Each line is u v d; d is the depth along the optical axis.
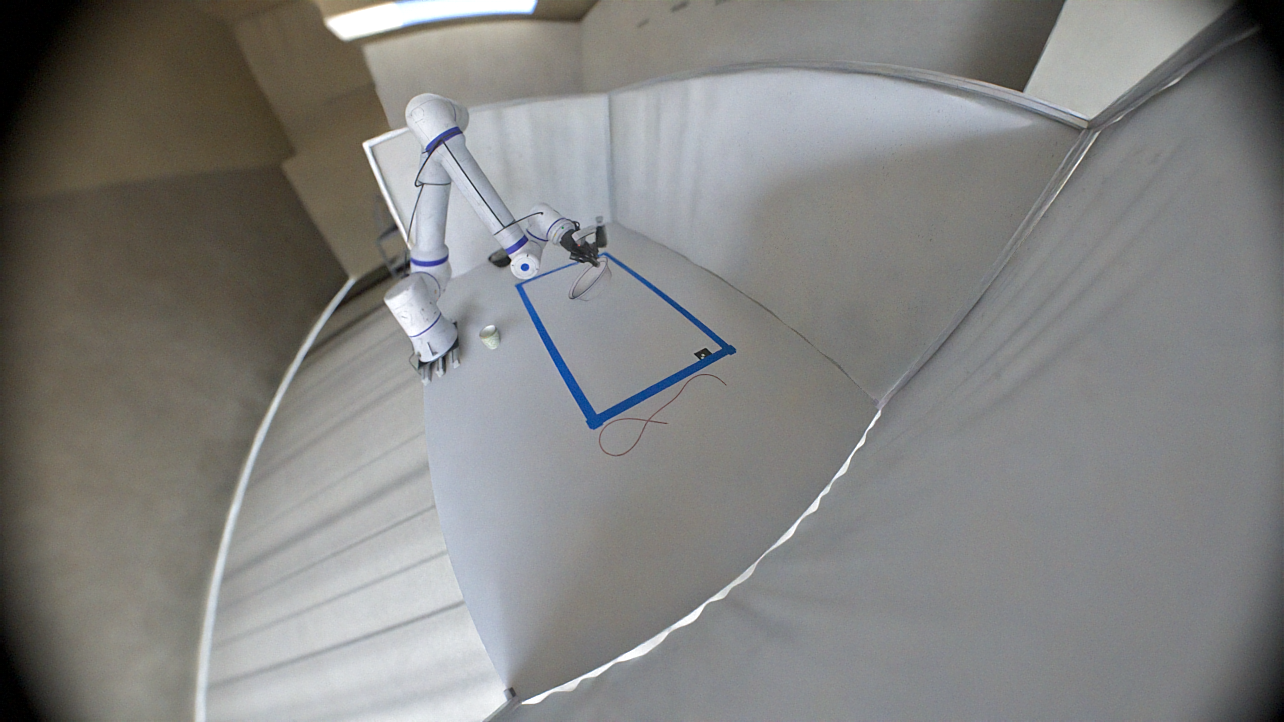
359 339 2.120
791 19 0.437
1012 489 0.073
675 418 0.693
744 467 0.610
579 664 0.330
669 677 0.209
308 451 1.164
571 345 0.852
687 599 0.427
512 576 0.432
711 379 0.774
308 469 1.070
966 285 0.347
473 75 1.227
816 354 0.856
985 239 0.264
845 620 0.128
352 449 1.261
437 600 0.820
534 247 0.756
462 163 0.435
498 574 0.429
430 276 0.698
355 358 1.903
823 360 0.839
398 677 0.501
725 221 0.942
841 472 1.125
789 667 0.117
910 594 0.101
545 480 0.579
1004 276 0.246
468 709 0.507
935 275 0.408
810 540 0.363
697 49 0.841
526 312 0.972
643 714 0.155
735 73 0.476
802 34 0.465
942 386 0.318
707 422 0.687
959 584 0.072
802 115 0.442
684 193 1.014
